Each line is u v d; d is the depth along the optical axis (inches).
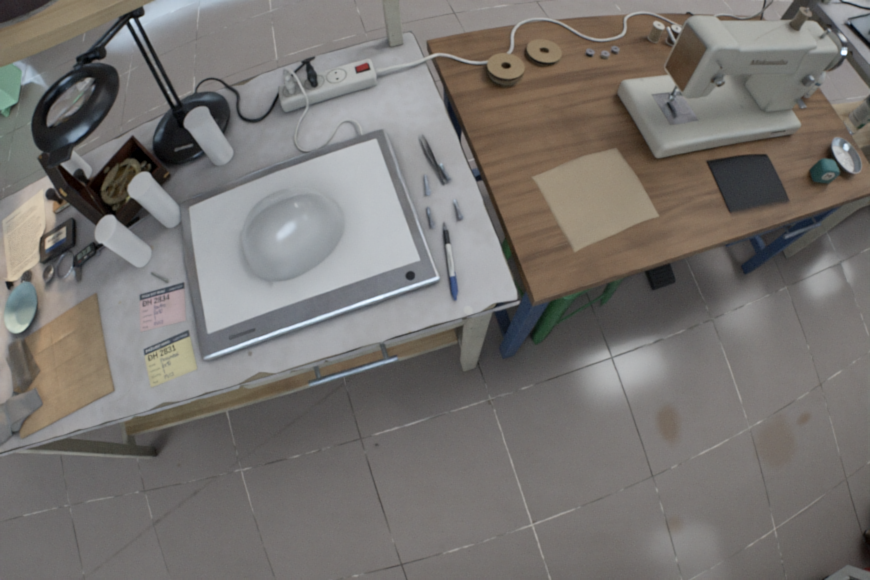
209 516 55.88
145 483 56.75
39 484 55.59
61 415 28.74
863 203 46.40
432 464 58.50
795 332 63.12
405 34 38.59
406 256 31.54
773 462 57.56
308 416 60.08
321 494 57.25
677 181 36.15
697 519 55.77
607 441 59.17
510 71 37.78
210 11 83.49
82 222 33.64
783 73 30.71
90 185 32.97
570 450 58.92
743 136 36.06
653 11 82.72
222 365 30.30
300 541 55.40
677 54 30.19
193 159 34.63
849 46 39.29
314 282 31.04
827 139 38.50
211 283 31.03
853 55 39.27
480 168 36.81
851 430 58.29
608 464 58.32
